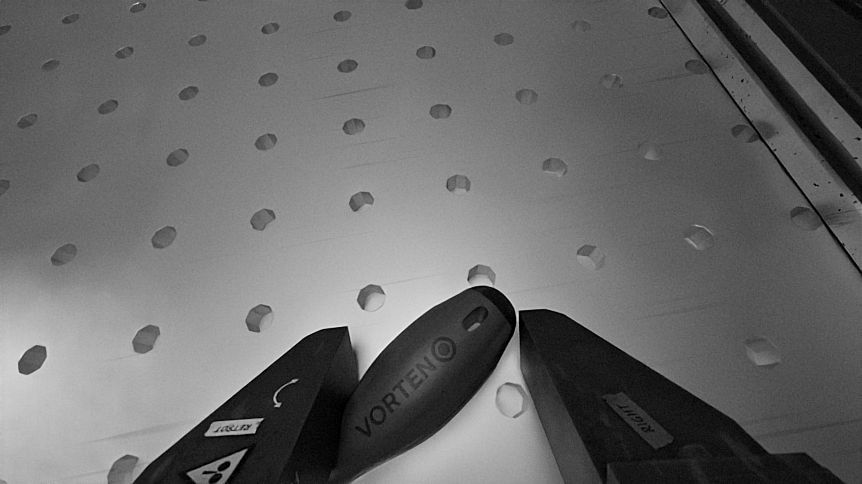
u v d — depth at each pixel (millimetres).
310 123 208
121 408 147
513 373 144
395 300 160
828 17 153
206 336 158
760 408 134
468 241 170
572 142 191
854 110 136
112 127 217
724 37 195
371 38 237
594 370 98
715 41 199
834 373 137
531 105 204
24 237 186
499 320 126
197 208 188
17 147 214
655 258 161
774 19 158
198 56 240
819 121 163
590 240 166
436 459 133
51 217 191
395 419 112
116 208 191
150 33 254
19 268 179
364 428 113
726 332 146
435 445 135
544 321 125
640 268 159
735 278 155
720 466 62
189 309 164
